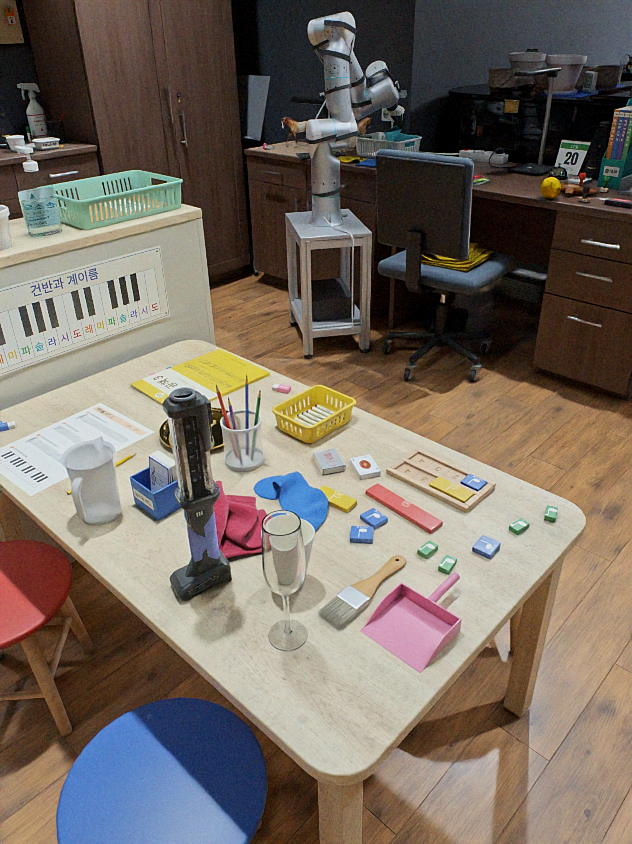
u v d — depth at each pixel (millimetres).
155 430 1483
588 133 2930
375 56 3381
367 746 831
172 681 1574
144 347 1853
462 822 1287
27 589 1388
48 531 1213
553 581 1264
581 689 1535
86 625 1725
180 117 3323
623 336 2514
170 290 1851
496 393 2742
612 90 2942
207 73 3357
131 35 3011
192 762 1057
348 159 3199
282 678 919
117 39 2972
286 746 838
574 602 1762
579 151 2851
